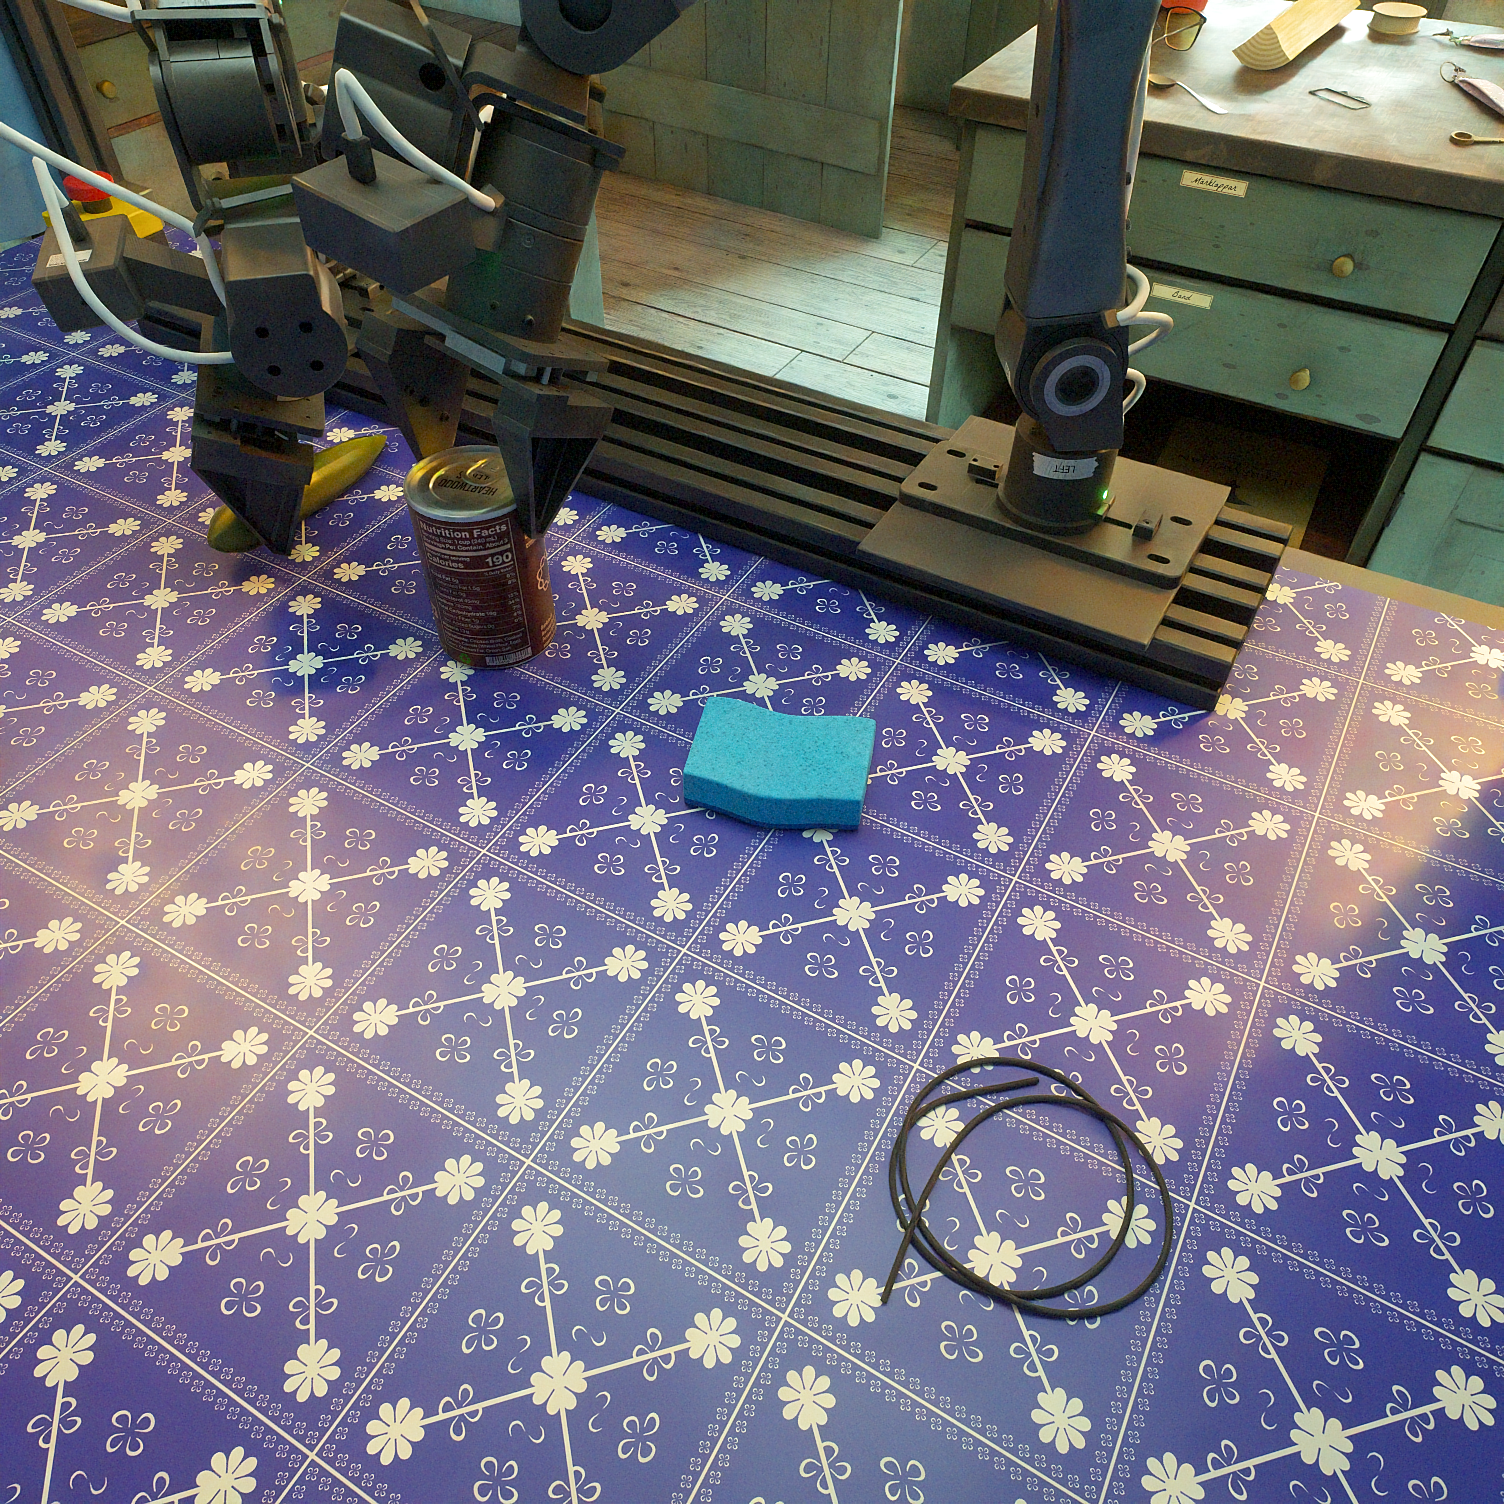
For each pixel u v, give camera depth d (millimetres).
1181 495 803
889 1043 562
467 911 614
